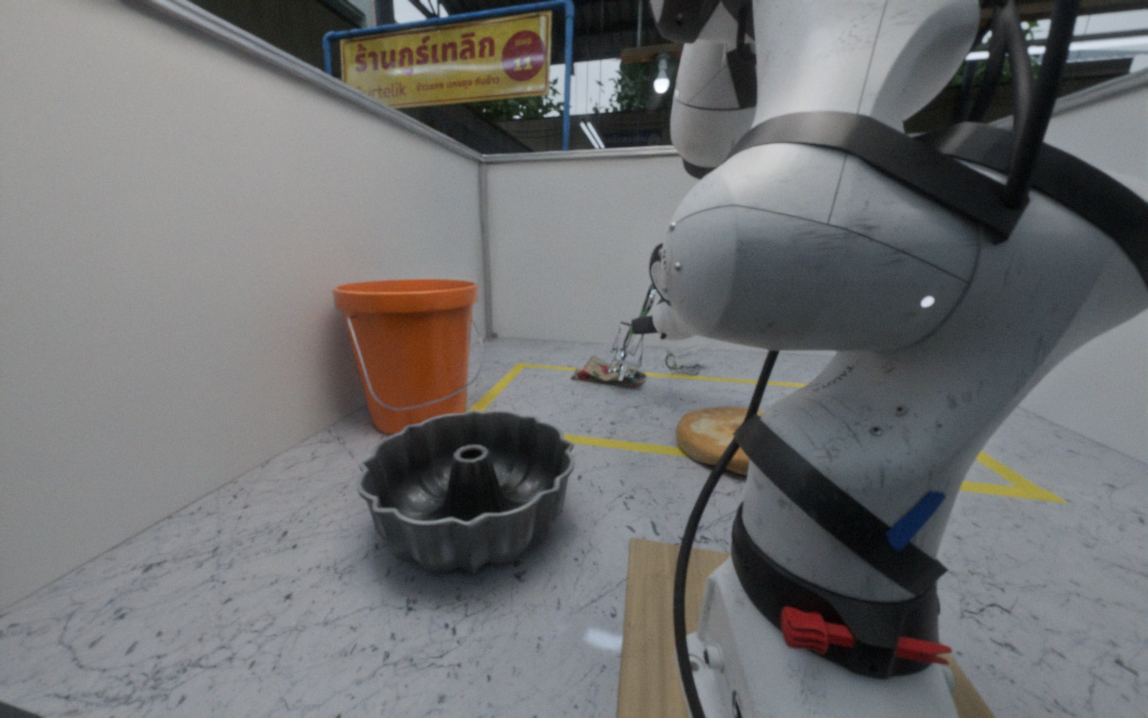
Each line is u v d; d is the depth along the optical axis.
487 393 0.978
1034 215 0.184
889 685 0.226
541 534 0.456
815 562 0.243
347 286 0.783
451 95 1.675
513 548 0.424
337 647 0.364
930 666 0.236
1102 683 0.335
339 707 0.317
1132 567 0.456
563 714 0.313
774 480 0.249
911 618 0.231
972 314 0.196
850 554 0.232
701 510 0.282
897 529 0.221
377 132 0.887
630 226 1.350
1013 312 0.193
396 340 0.687
